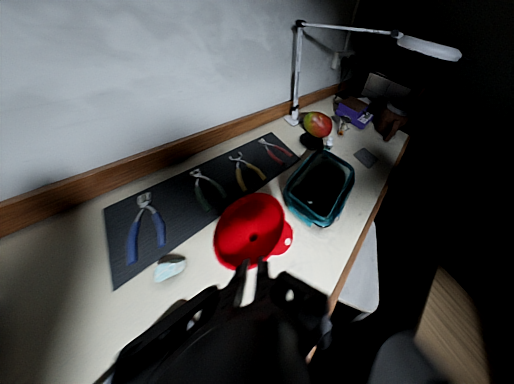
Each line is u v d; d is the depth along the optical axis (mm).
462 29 1165
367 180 535
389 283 701
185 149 447
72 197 317
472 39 1151
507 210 1394
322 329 108
